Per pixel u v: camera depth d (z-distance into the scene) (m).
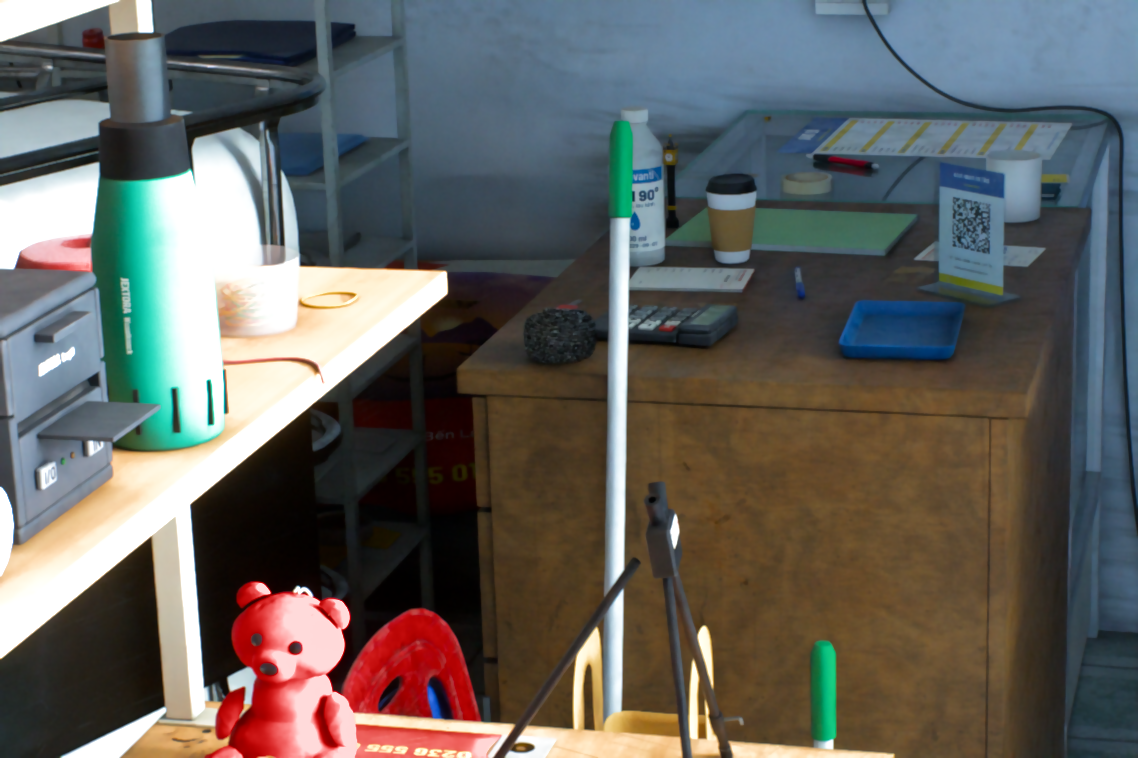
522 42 4.526
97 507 1.489
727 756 2.043
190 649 2.131
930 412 2.831
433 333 4.438
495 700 3.065
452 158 4.617
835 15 4.374
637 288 3.275
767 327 3.086
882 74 4.381
